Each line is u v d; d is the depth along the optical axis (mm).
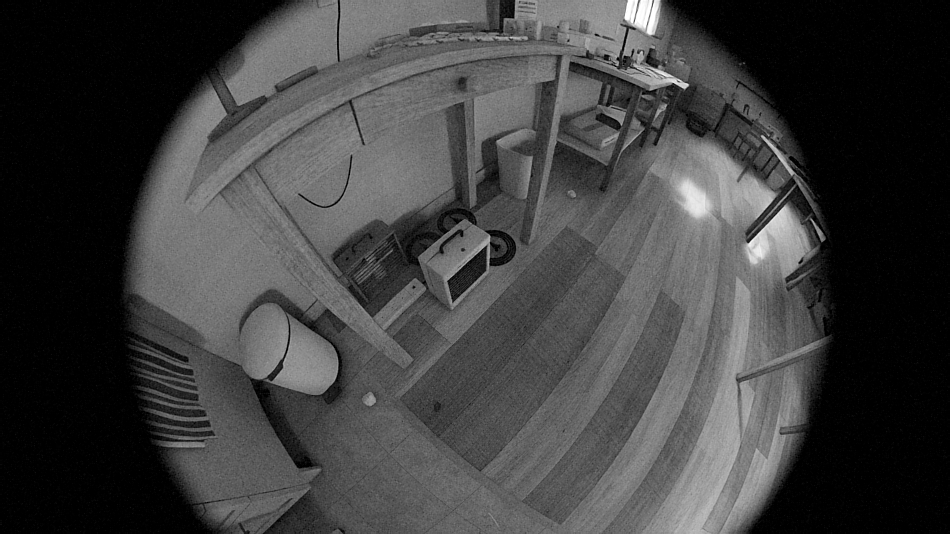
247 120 200
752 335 872
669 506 568
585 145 1230
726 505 483
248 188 178
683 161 1666
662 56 2132
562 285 1034
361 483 687
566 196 1282
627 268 1072
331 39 312
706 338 895
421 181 1010
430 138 871
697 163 1705
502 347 926
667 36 1680
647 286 1028
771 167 1986
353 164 697
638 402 802
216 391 455
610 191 1323
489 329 957
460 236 835
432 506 661
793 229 1449
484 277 1036
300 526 550
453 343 935
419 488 693
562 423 793
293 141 197
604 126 1249
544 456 743
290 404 806
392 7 328
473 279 974
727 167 1845
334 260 823
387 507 649
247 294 614
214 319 517
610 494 646
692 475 613
